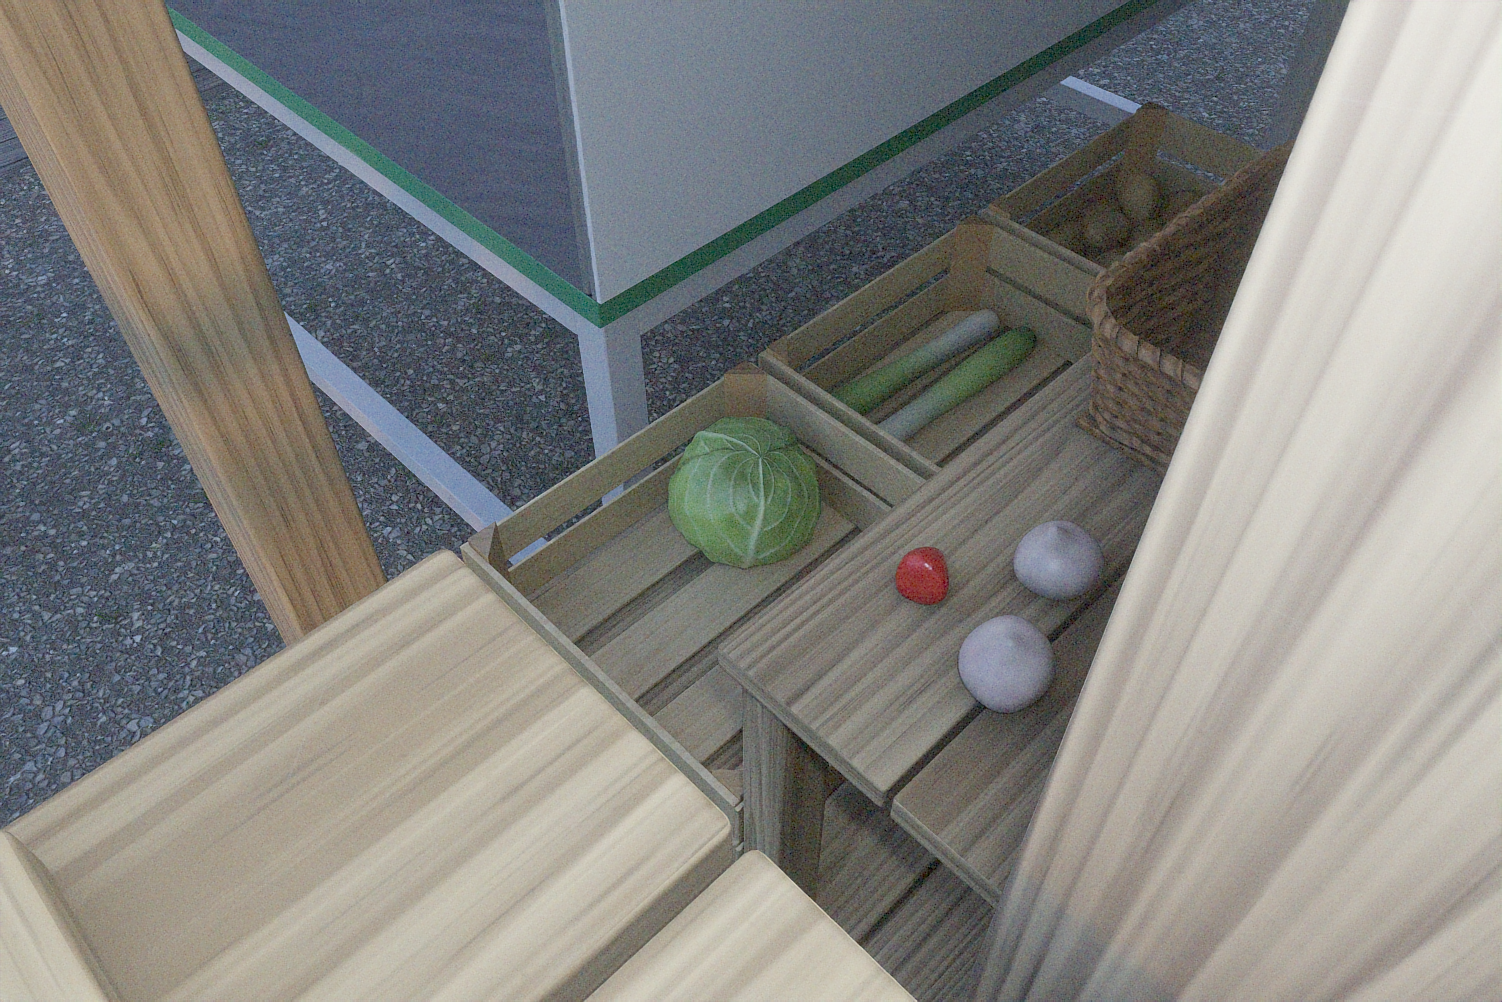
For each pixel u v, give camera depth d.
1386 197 0.089
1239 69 3.029
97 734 1.696
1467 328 0.090
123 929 0.188
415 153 1.208
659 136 0.976
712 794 0.850
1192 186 1.507
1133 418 0.679
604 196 0.967
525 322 2.327
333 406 2.168
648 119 0.956
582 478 1.063
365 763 0.208
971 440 1.256
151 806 0.203
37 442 2.105
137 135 0.674
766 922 0.189
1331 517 0.108
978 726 0.581
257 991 0.182
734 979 0.183
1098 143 1.449
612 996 0.182
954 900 0.910
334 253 2.492
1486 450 0.094
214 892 0.192
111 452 2.087
